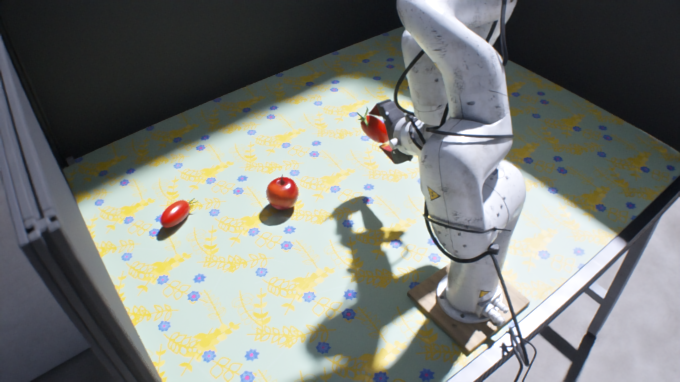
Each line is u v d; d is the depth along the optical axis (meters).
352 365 0.899
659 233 2.178
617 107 1.394
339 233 1.135
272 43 1.585
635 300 1.929
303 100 1.536
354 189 1.237
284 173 1.293
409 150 0.964
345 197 1.218
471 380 0.865
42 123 1.255
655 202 1.153
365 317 0.972
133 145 1.419
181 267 1.084
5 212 1.417
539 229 1.110
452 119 0.704
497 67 0.656
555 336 1.846
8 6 1.067
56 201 0.609
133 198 1.254
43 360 1.790
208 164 1.336
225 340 0.948
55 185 0.733
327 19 1.659
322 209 1.193
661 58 1.210
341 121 1.445
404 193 1.218
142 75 1.382
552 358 1.780
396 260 1.071
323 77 1.629
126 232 1.168
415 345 0.922
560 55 1.484
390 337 0.937
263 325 0.970
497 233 0.737
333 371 0.892
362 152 1.339
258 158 1.343
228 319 0.983
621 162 1.261
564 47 1.458
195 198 1.242
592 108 1.445
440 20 0.627
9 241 1.471
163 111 1.485
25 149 0.331
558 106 1.457
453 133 0.653
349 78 1.616
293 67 1.686
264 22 1.526
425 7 0.633
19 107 0.377
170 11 1.330
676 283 1.968
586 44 1.389
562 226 1.112
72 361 1.860
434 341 0.925
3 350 1.647
